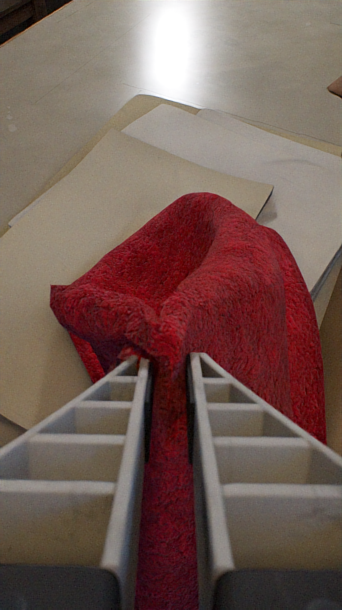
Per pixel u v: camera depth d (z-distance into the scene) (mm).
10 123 374
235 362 145
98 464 78
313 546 66
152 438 121
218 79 421
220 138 335
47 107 389
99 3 510
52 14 493
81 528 66
